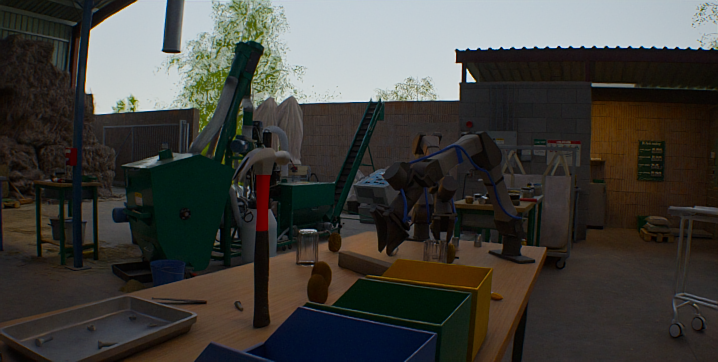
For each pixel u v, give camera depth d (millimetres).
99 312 815
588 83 7384
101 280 3992
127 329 776
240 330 832
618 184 8922
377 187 6119
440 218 1577
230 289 1098
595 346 2846
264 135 5907
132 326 794
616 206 8942
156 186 4020
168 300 973
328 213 7345
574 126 7512
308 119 12101
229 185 4579
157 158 4507
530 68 8877
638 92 8770
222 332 814
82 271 4221
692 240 7251
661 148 8495
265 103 10781
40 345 640
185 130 13956
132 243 5816
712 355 2500
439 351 543
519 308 1017
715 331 2913
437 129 10620
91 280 3955
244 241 4927
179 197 4191
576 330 3175
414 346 524
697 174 8192
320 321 582
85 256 4770
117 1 12840
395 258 1552
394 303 736
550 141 7694
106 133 15890
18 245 5054
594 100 9183
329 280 1129
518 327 1770
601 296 4042
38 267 4179
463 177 8374
